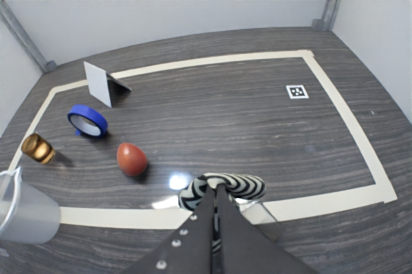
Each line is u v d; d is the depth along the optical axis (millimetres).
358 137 351
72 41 659
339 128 371
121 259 276
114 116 475
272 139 378
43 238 274
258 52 566
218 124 417
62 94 585
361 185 294
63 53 697
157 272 52
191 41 656
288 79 477
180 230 76
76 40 658
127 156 326
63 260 277
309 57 528
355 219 264
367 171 307
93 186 363
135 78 563
